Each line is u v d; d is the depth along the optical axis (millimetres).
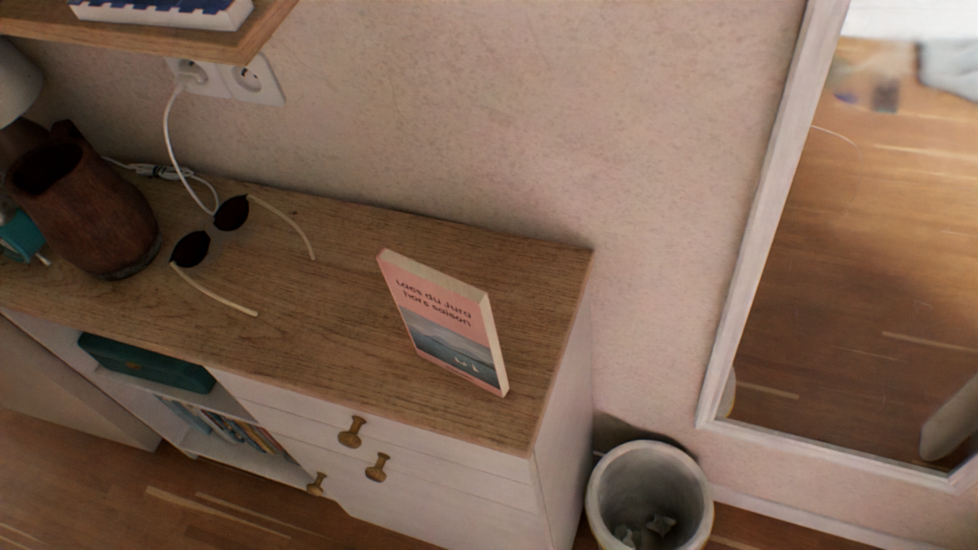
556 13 639
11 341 1274
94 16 645
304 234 927
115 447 1718
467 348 722
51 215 838
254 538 1541
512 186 861
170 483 1644
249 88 871
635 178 778
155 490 1638
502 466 843
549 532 1086
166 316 910
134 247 922
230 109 929
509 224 928
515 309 847
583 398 1131
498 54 700
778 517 1419
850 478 1192
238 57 606
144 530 1585
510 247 903
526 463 803
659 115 694
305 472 1522
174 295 929
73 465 1704
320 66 802
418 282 660
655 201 797
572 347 920
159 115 998
